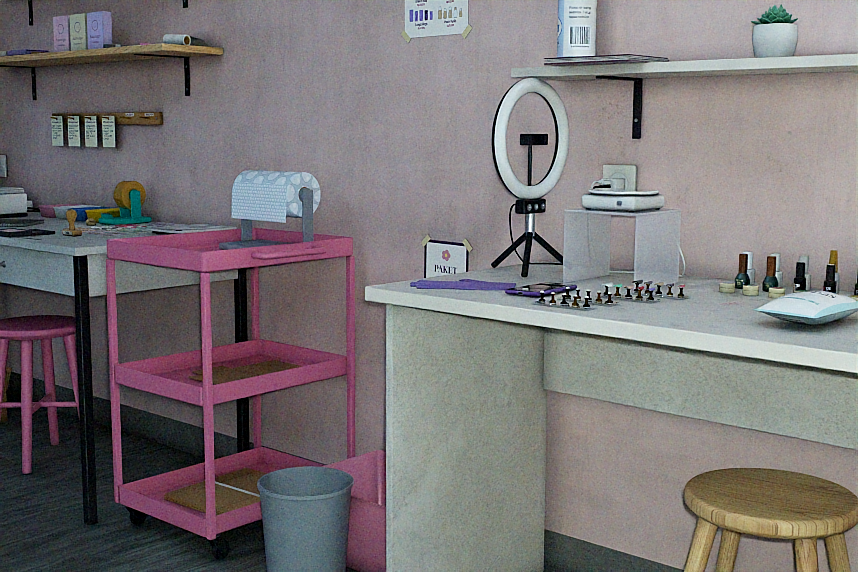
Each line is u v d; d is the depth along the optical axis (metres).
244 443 3.360
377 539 2.596
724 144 2.276
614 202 2.161
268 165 3.236
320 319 3.153
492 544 2.510
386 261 2.955
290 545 2.439
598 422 2.554
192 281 3.163
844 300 1.759
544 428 2.623
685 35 2.309
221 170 3.384
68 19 3.670
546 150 2.573
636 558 2.522
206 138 3.417
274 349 3.221
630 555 2.532
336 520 2.459
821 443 2.203
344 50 2.980
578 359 2.525
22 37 4.085
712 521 1.823
